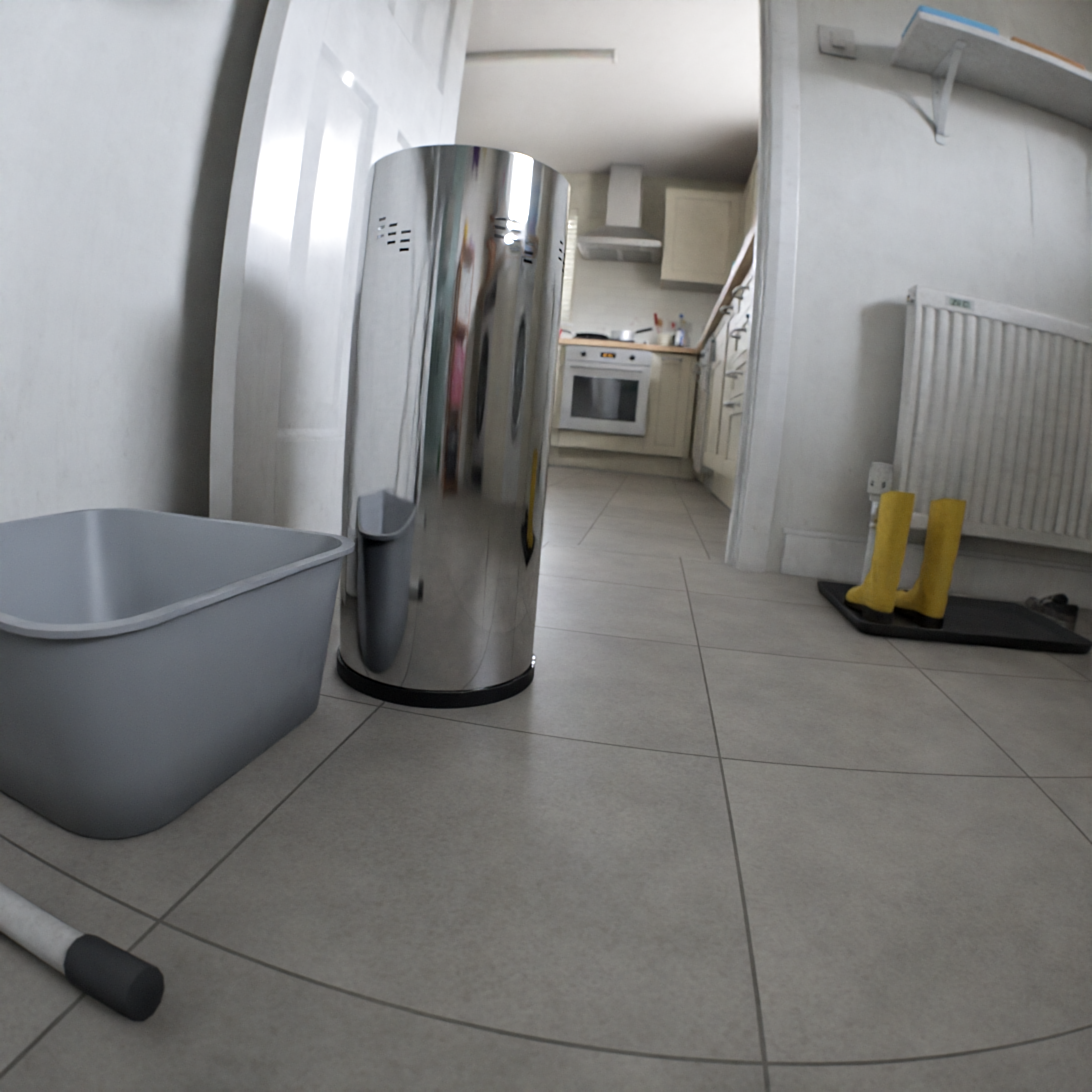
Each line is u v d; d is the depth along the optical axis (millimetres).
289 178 712
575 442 4473
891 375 1233
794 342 1260
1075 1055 175
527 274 530
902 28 1068
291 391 830
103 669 285
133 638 295
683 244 4343
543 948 294
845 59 1116
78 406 582
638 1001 261
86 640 275
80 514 571
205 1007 222
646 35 2654
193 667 349
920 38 953
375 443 543
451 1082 208
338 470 999
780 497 1320
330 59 742
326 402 934
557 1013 252
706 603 1035
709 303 4679
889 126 1131
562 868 363
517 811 421
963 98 1076
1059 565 1213
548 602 968
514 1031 239
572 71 3105
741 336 2156
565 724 564
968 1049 205
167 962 242
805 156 1182
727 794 457
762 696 655
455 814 411
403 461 535
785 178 1185
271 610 425
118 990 195
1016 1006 224
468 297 510
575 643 789
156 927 262
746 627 912
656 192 4600
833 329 1240
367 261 534
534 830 400
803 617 989
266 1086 189
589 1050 231
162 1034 199
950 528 909
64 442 570
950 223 1146
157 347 690
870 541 1224
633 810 432
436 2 1042
